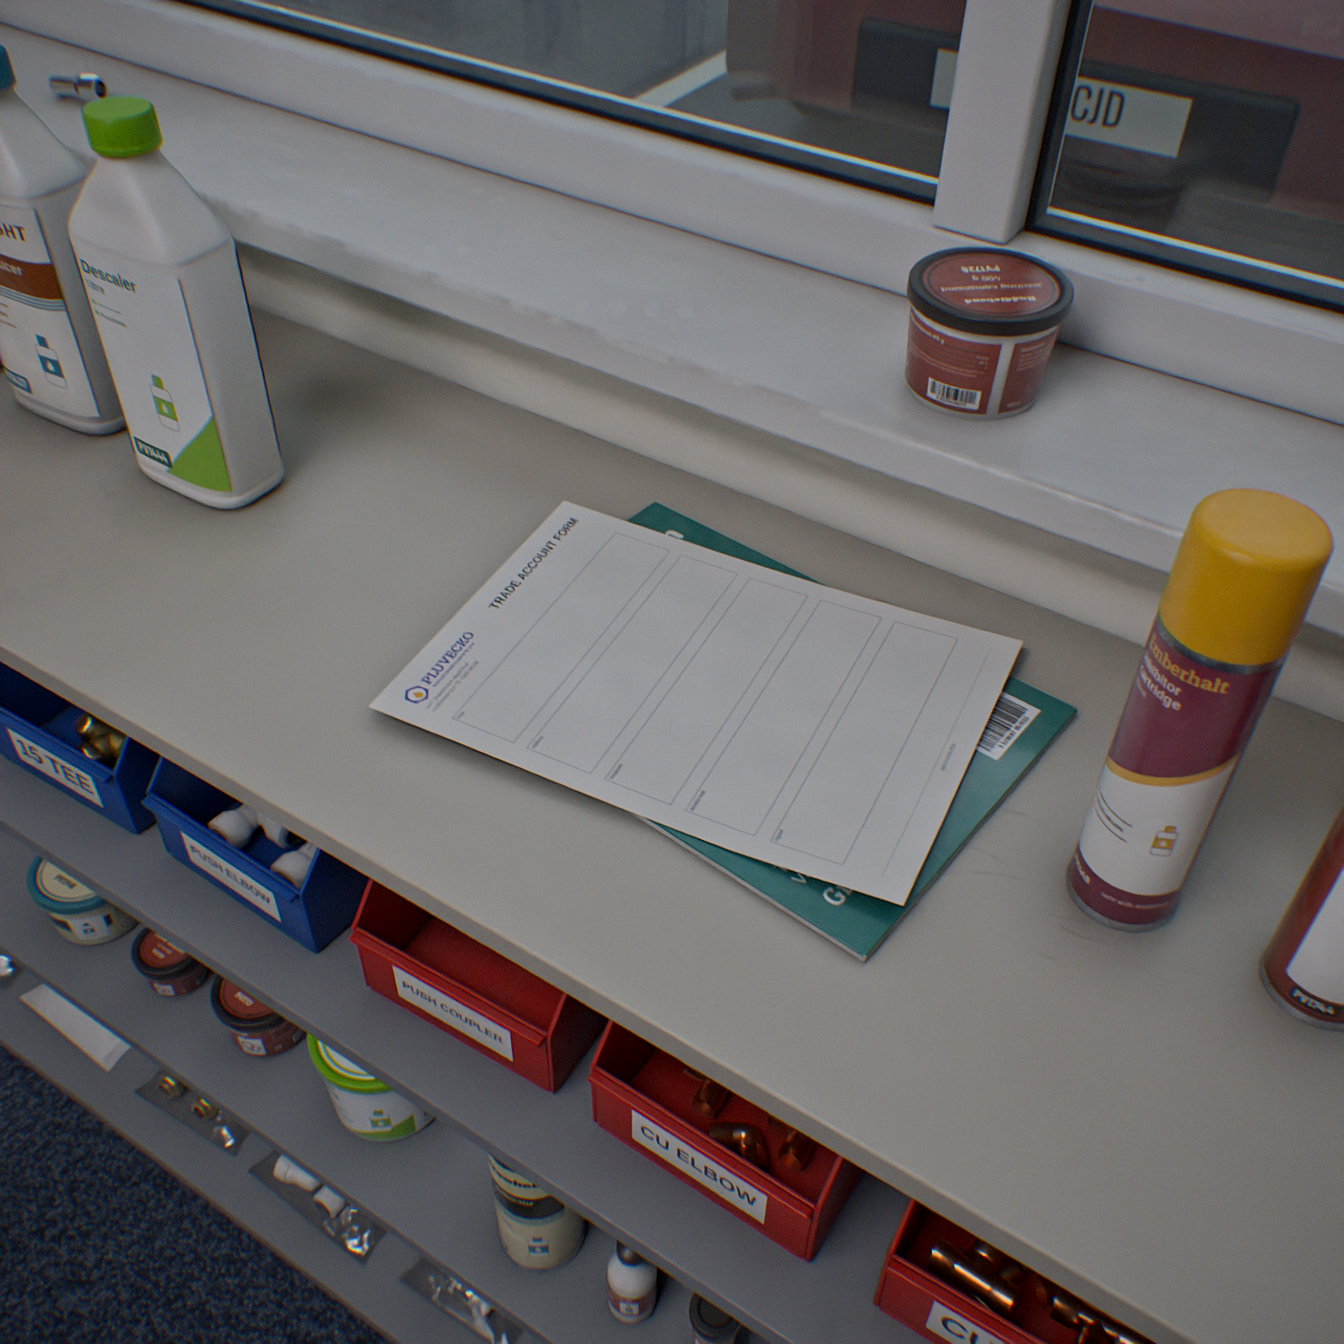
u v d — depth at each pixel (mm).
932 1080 560
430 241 910
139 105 718
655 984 592
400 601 784
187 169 990
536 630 754
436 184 980
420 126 1006
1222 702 519
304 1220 1287
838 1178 711
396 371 977
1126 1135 543
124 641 754
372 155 1016
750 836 648
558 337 842
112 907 1168
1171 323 774
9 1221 1402
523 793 674
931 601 793
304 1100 1084
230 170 990
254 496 848
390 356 997
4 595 782
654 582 790
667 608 773
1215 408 768
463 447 905
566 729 699
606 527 826
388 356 999
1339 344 730
